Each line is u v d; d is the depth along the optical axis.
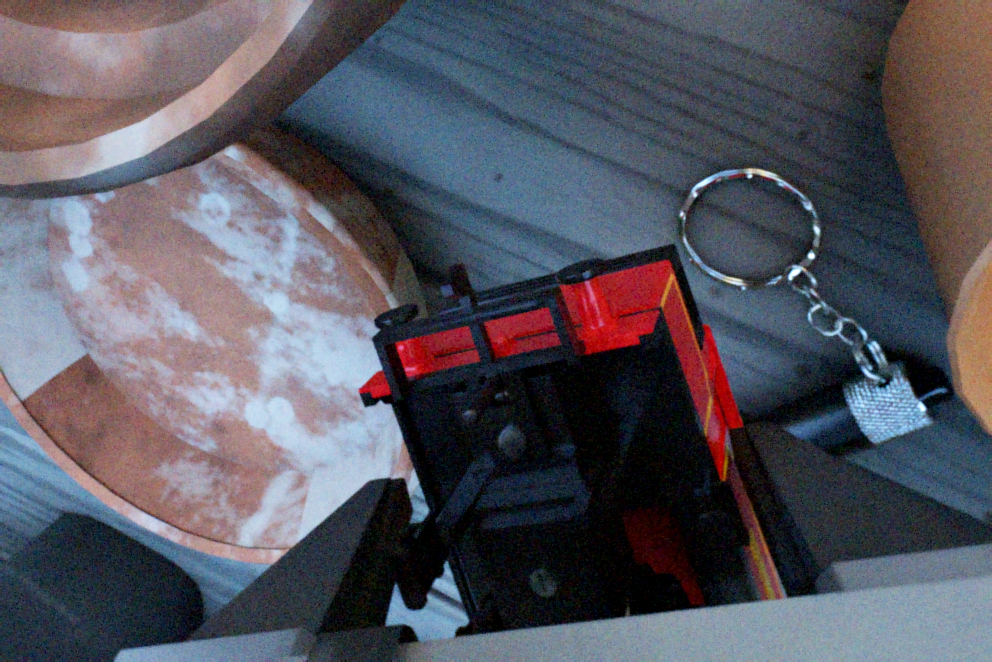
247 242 0.223
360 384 0.231
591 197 0.192
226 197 0.219
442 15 0.186
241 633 0.085
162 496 0.256
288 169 0.188
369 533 0.103
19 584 0.284
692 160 0.181
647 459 0.098
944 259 0.112
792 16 0.162
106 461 0.258
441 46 0.189
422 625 0.276
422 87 0.195
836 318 0.185
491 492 0.095
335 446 0.244
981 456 0.187
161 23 0.109
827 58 0.163
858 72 0.163
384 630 0.060
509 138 0.193
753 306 0.190
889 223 0.172
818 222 0.175
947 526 0.078
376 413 0.233
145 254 0.238
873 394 0.176
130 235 0.237
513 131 0.192
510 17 0.181
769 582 0.106
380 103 0.201
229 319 0.237
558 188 0.194
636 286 0.105
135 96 0.109
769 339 0.192
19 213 0.236
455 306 0.124
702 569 0.098
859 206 0.173
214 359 0.246
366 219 0.201
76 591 0.287
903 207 0.170
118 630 0.281
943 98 0.116
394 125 0.202
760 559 0.106
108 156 0.088
